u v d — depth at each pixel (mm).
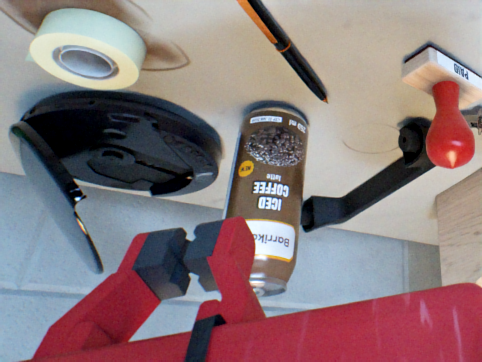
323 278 588
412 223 620
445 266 496
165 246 157
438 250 716
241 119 389
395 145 441
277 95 364
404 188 525
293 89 359
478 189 487
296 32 307
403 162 455
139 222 496
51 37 270
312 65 336
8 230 430
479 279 450
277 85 353
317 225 510
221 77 341
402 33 314
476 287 122
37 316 415
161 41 307
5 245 424
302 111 384
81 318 138
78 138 361
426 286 673
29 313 413
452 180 515
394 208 572
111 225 480
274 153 344
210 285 160
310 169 472
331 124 404
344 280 603
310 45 319
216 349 116
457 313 115
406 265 670
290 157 351
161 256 154
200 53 319
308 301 564
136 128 354
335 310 121
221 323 130
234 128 400
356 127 410
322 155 449
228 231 159
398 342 112
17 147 333
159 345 120
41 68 321
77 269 447
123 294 149
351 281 608
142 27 295
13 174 451
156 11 285
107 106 334
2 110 359
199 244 156
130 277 150
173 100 361
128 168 408
